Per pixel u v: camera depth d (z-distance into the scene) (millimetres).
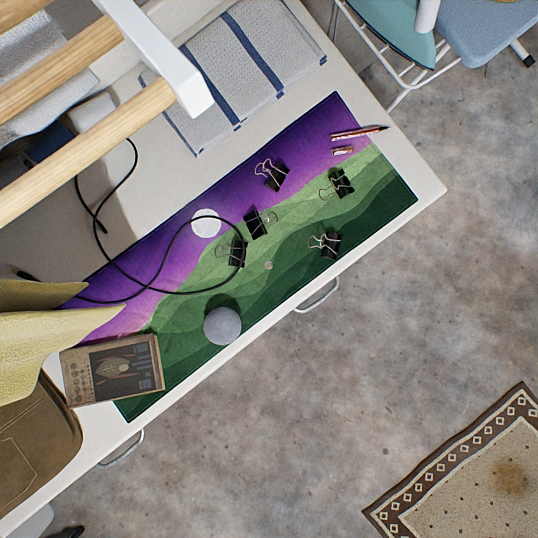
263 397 1628
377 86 1706
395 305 1651
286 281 754
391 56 1714
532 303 1652
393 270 1660
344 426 1622
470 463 1609
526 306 1652
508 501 1601
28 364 531
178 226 760
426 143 1692
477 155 1689
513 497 1602
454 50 804
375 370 1635
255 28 764
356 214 762
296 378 1633
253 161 768
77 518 1601
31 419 708
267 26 764
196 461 1613
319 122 773
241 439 1618
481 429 1612
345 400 1628
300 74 758
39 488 712
